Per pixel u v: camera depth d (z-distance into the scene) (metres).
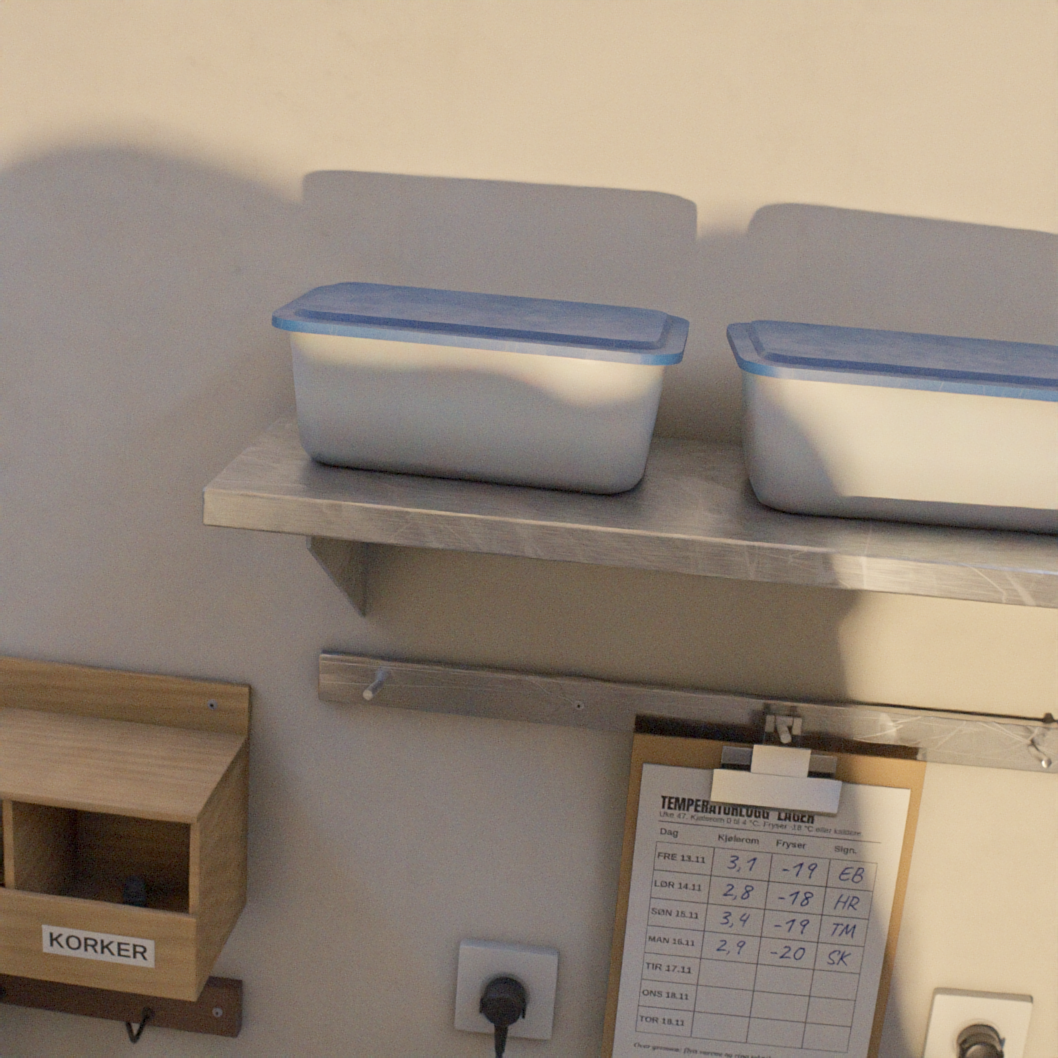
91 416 1.331
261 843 1.412
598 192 1.248
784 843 1.324
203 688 1.371
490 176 1.253
